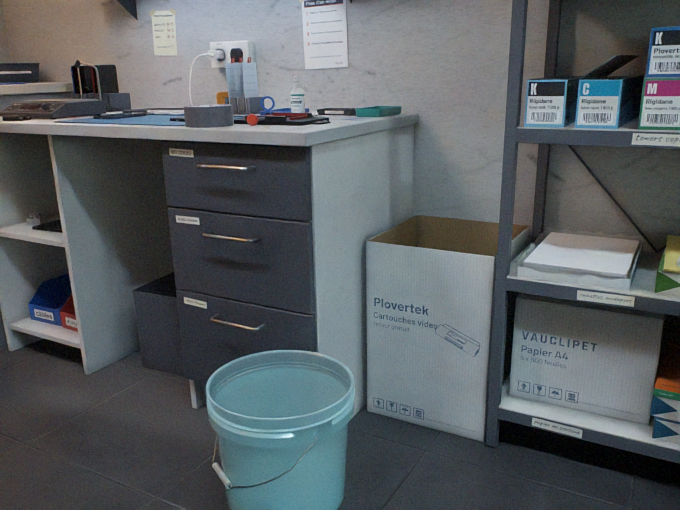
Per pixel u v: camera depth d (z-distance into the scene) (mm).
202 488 1437
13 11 2522
